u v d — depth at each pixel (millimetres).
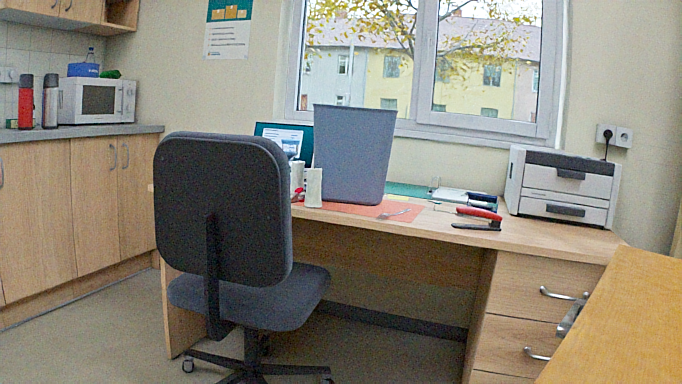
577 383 341
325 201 1334
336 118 1247
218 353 1687
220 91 2161
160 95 2308
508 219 1292
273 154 968
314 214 1194
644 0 1376
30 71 1919
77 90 1907
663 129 1446
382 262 1933
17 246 1519
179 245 1096
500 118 1790
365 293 2066
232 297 1179
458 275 1819
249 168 977
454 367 1707
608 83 1509
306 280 1358
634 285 607
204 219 1003
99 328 1720
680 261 759
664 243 1515
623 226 1581
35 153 1561
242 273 1067
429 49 1812
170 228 1088
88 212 1918
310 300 1227
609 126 1500
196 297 1169
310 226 2030
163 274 1498
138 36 2307
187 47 2192
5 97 1801
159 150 1028
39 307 1712
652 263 737
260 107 2094
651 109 1453
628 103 1490
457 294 1904
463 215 1123
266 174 970
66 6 1767
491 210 1276
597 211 1231
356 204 1323
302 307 1170
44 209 1650
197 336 1741
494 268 1082
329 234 2002
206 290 1047
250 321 1130
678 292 573
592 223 1244
